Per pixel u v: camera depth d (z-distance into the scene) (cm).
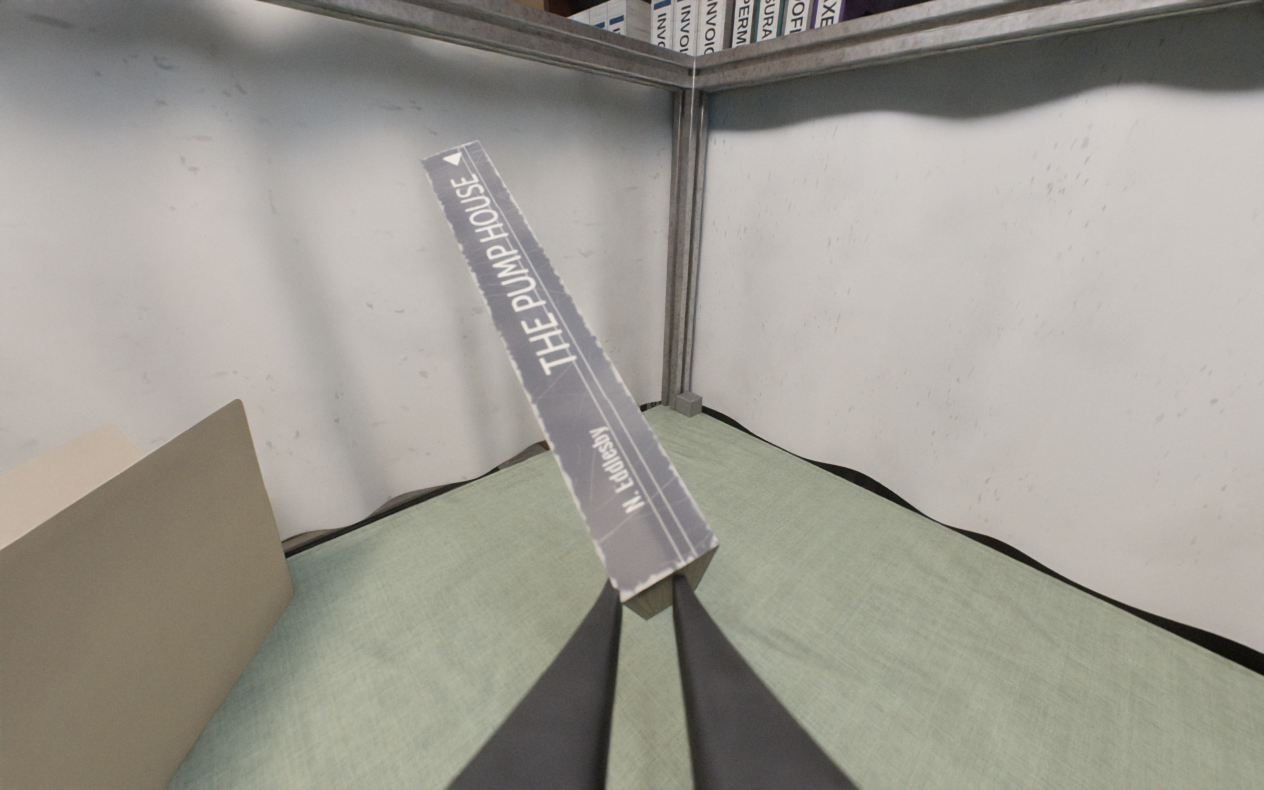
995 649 43.9
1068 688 40.5
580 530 57.6
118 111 35.7
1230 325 38.9
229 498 37.3
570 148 61.7
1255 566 42.5
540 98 57.1
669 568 11.5
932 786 33.6
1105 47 39.7
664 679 40.5
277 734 35.8
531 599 47.9
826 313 65.0
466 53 50.1
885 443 66.3
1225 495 41.8
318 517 55.8
